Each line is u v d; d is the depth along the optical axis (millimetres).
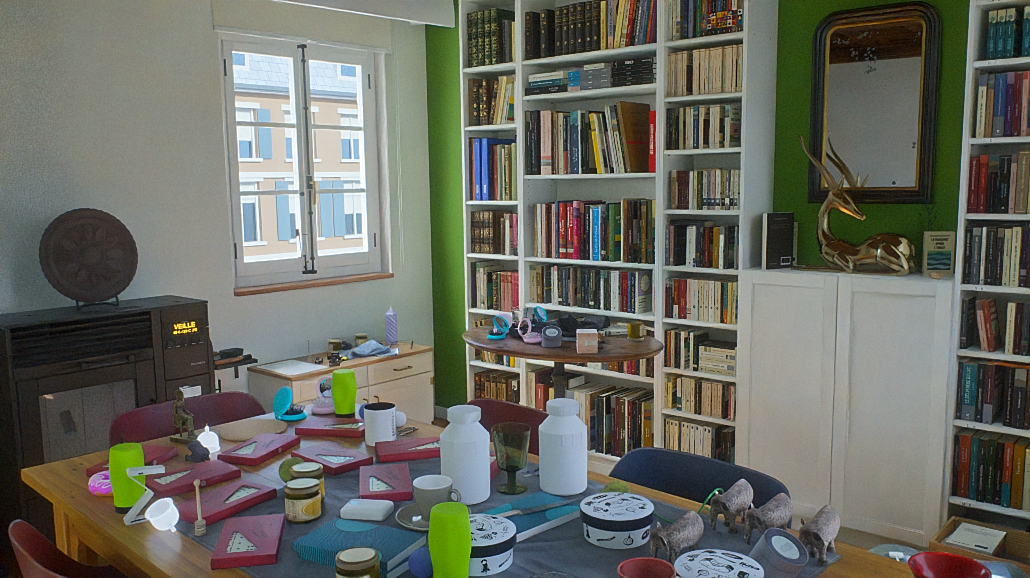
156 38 3784
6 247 3395
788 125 3614
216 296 4098
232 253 4233
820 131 3480
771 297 3438
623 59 4050
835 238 3368
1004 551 2923
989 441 3014
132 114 3730
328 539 1559
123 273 3501
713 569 1338
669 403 3854
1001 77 2868
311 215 4522
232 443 2253
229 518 1691
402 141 4902
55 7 3463
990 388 2984
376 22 4673
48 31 3450
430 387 4677
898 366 3143
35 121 3440
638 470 2054
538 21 4172
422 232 5073
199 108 3960
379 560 1470
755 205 3567
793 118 3597
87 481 1979
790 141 3616
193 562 1546
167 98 3842
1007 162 2883
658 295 3800
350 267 4790
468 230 4553
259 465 2074
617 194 4206
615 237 3976
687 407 3797
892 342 3147
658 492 1857
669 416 3909
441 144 4982
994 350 2969
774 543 1429
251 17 4104
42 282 3506
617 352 3368
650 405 3918
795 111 3588
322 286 4562
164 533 1677
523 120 4212
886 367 3171
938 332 3033
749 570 1339
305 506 1702
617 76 3838
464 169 4496
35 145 3446
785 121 3621
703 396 3740
